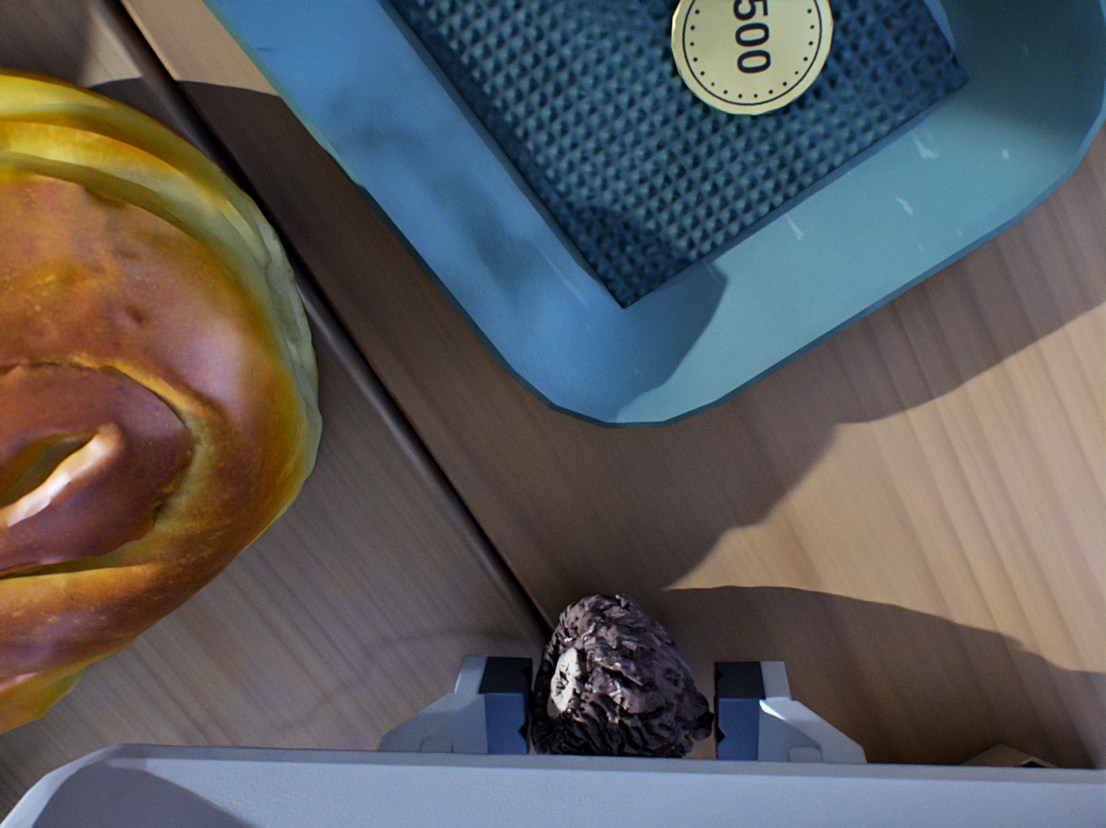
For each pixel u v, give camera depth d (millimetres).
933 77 193
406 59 198
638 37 193
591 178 204
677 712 228
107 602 207
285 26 187
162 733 276
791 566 244
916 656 253
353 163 193
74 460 188
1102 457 228
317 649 262
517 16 193
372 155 194
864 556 242
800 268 205
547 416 232
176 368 182
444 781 194
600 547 245
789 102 195
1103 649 249
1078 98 182
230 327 185
